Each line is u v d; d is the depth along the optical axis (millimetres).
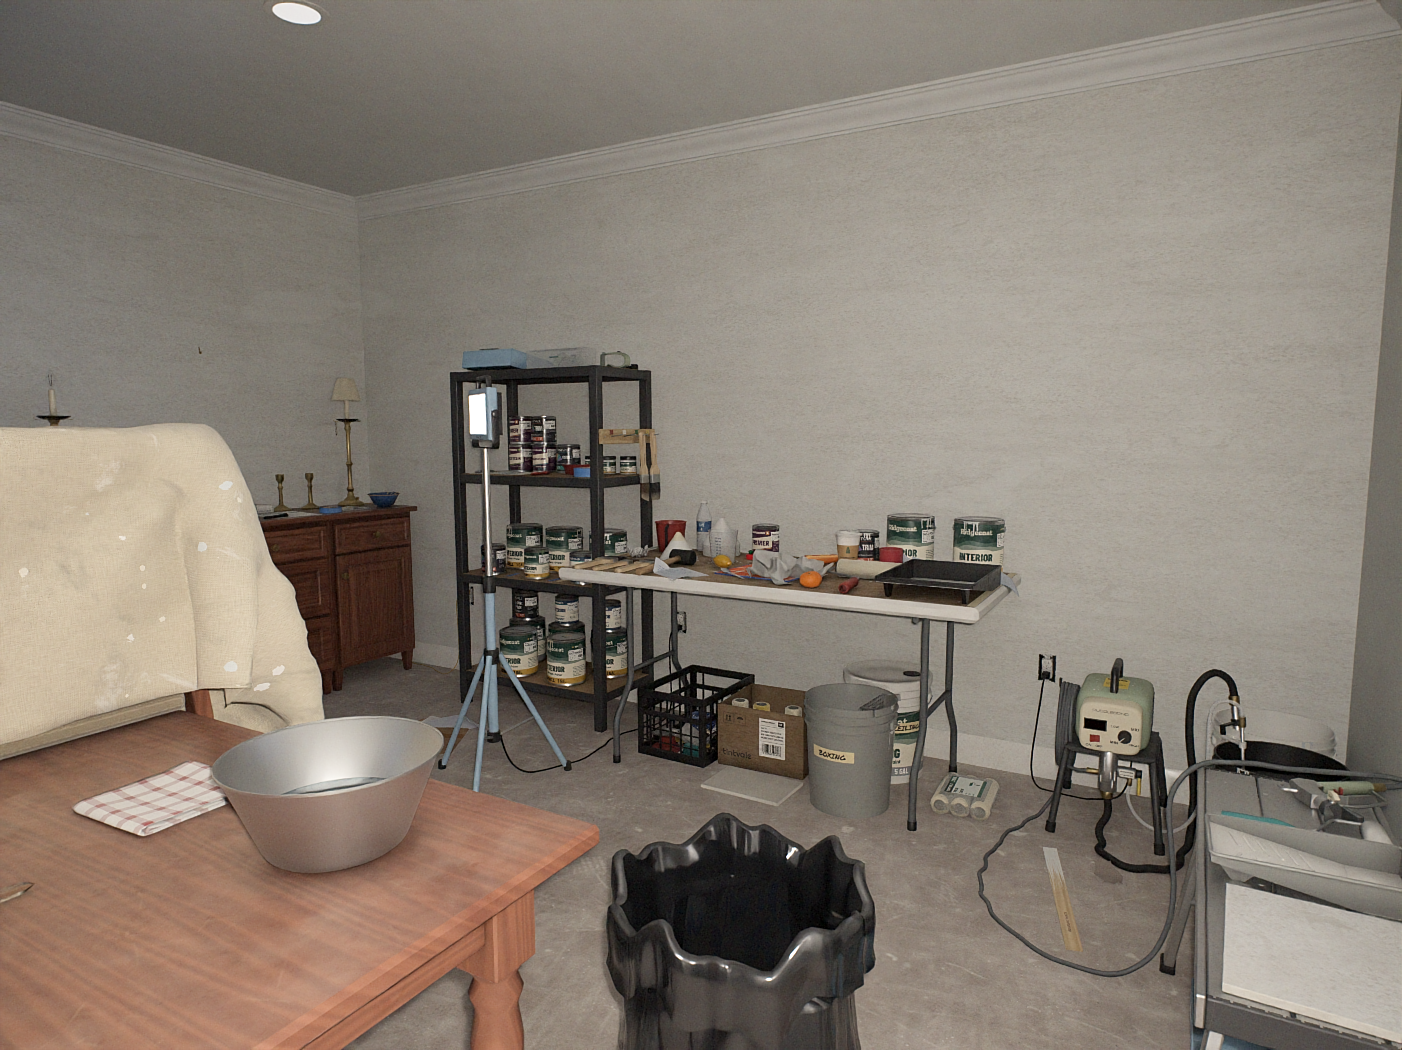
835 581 2917
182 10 2486
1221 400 2755
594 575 3139
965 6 2474
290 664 1561
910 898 2326
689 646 3843
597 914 2252
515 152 3768
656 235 3723
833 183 3314
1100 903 2298
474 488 4394
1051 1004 1896
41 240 3381
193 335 3907
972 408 3139
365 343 4688
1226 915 1305
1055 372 2989
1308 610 2695
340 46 2722
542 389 4114
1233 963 1188
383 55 2788
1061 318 2963
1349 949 1220
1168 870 2437
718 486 3692
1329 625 2672
